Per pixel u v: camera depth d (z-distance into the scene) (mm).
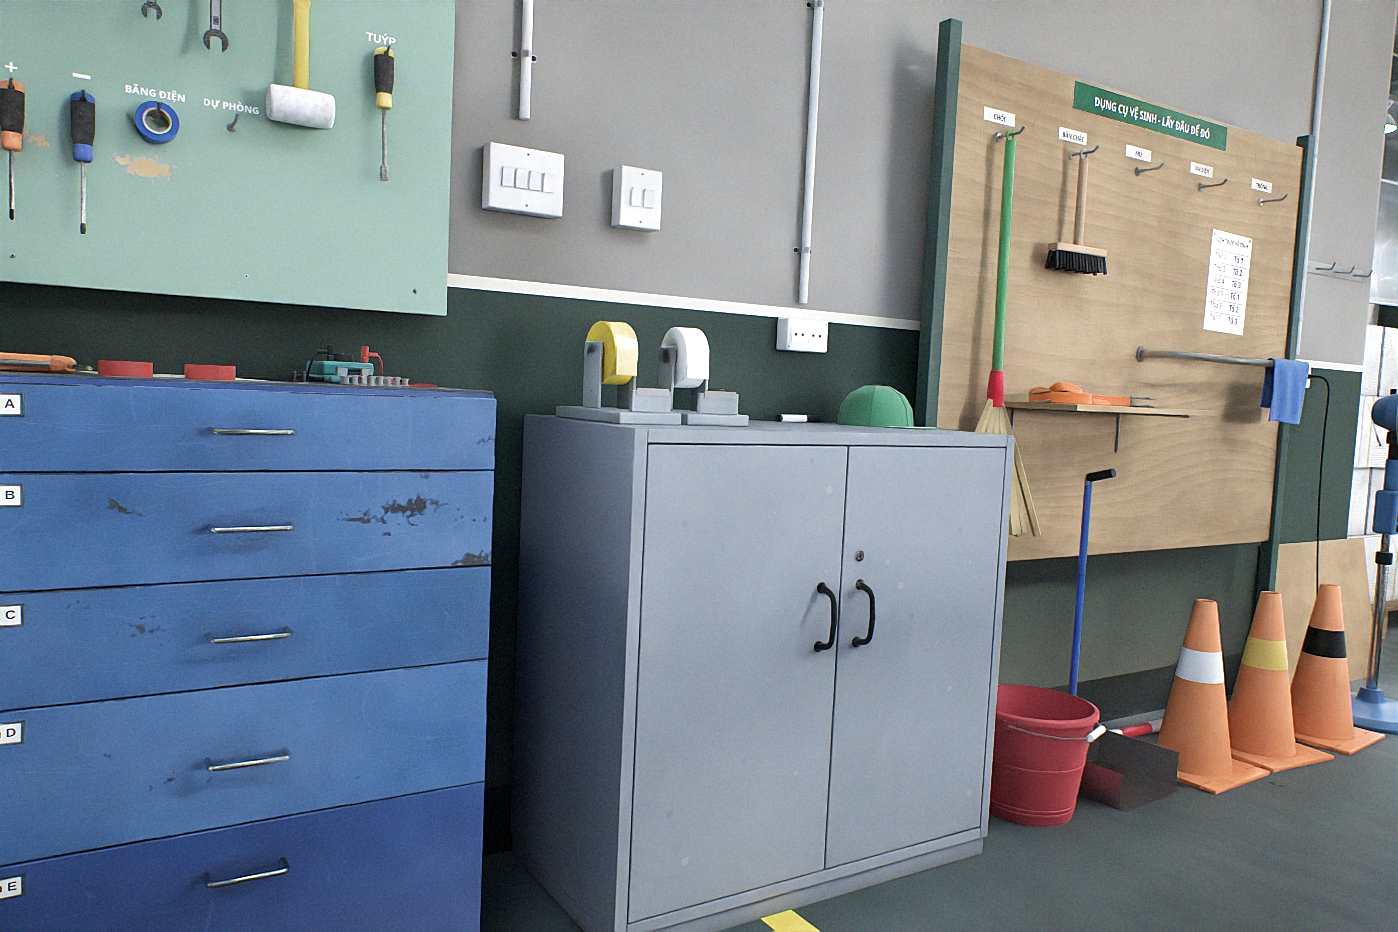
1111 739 2781
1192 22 3083
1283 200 3241
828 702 1918
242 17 1680
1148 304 2919
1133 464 2947
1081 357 2782
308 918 1442
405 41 1822
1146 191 2869
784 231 2346
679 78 2166
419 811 1516
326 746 1435
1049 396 2481
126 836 1309
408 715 1494
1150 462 2990
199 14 1646
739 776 1821
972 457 2066
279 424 1364
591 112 2065
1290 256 3291
